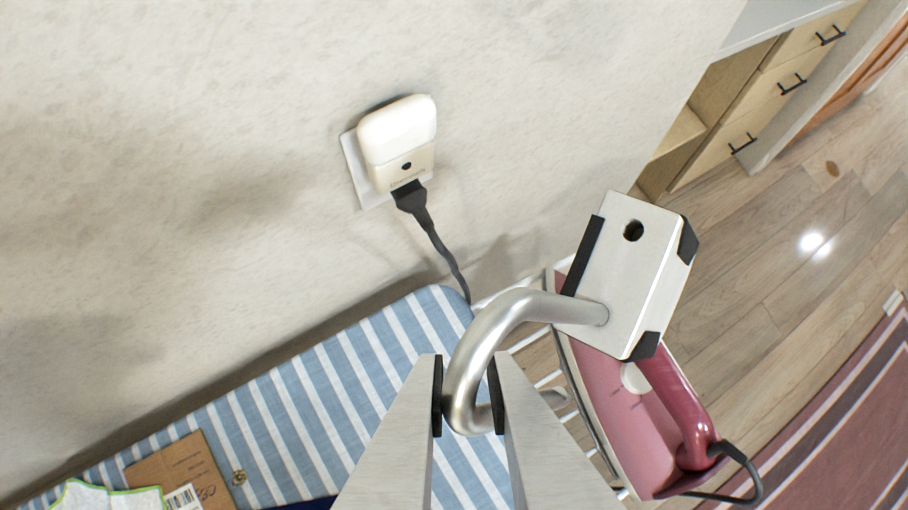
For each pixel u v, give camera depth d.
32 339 0.297
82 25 0.160
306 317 0.583
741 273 1.574
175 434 0.512
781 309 1.535
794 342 1.495
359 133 0.308
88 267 0.283
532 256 0.931
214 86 0.237
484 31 0.322
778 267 1.590
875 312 1.548
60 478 0.559
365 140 0.308
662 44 0.472
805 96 1.322
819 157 1.779
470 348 0.108
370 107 0.329
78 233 0.254
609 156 0.685
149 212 0.283
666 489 0.459
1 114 0.161
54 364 0.341
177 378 0.517
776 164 1.745
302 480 0.507
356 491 0.076
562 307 0.135
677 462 0.466
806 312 1.535
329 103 0.303
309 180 0.361
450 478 0.518
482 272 0.837
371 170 0.349
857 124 1.873
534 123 0.480
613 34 0.409
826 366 1.468
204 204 0.311
